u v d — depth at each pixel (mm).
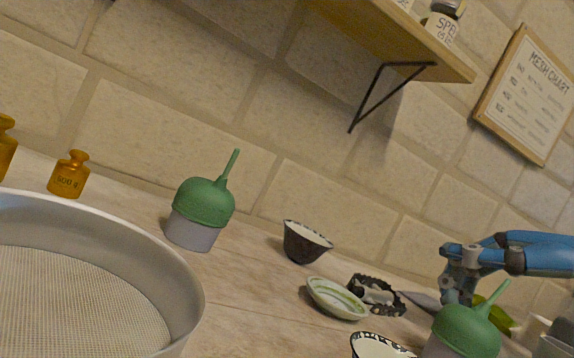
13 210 302
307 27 689
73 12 541
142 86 609
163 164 652
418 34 580
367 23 611
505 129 946
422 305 768
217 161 690
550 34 950
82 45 561
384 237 910
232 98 671
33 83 547
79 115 584
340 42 725
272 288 499
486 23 857
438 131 888
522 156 1039
